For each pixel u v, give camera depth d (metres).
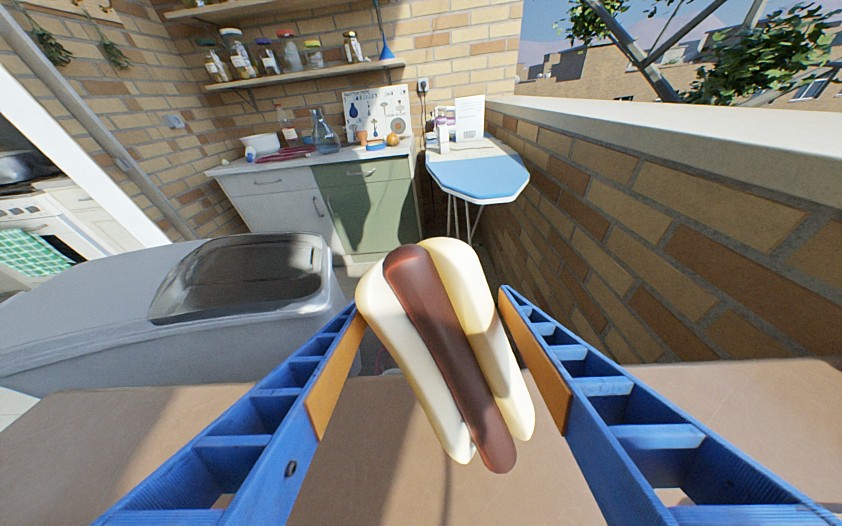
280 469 0.052
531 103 0.886
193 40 1.330
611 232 0.486
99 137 0.988
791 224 0.236
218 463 0.054
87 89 0.983
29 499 0.159
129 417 0.197
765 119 0.322
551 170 0.707
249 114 1.560
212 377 0.681
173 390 0.213
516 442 0.156
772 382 0.168
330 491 0.146
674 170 0.346
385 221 1.493
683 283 0.347
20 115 0.887
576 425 0.058
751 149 0.250
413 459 0.154
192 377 0.655
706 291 0.319
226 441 0.053
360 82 1.446
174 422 0.190
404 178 1.318
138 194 1.124
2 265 1.573
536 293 0.897
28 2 0.844
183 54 1.370
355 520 0.135
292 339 0.709
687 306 0.344
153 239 1.246
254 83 1.298
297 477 0.058
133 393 0.214
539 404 0.172
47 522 0.148
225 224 1.572
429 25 1.287
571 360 0.074
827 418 0.149
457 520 0.130
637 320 0.439
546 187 0.748
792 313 0.240
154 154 1.200
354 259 1.776
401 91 1.370
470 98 0.982
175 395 0.208
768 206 0.251
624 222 0.447
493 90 1.469
